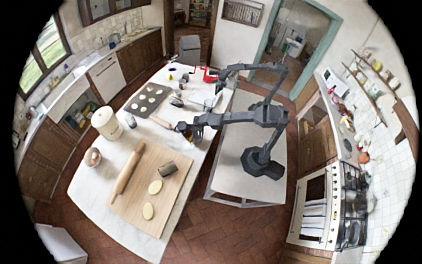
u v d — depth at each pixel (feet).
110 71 5.400
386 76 1.949
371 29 2.133
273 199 2.292
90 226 3.166
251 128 3.115
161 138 2.702
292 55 14.862
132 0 4.185
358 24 2.555
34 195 1.700
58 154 3.447
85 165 2.044
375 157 2.630
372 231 1.470
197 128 2.092
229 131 2.982
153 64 9.062
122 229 1.631
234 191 2.309
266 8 4.665
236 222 4.472
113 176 2.101
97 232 3.149
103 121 1.994
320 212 2.923
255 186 2.401
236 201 4.926
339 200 2.561
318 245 2.337
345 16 2.754
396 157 1.583
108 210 1.740
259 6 4.702
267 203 2.741
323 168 3.888
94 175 2.001
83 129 5.063
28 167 1.593
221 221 4.442
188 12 15.069
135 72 7.377
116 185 1.831
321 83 5.665
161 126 2.853
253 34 6.256
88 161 2.034
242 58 7.861
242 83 8.961
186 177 2.365
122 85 6.801
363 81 3.425
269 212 4.781
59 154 3.511
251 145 2.870
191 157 2.584
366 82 3.495
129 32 6.233
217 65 8.940
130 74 7.033
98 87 5.067
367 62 2.801
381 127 2.537
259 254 3.780
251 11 5.103
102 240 3.036
